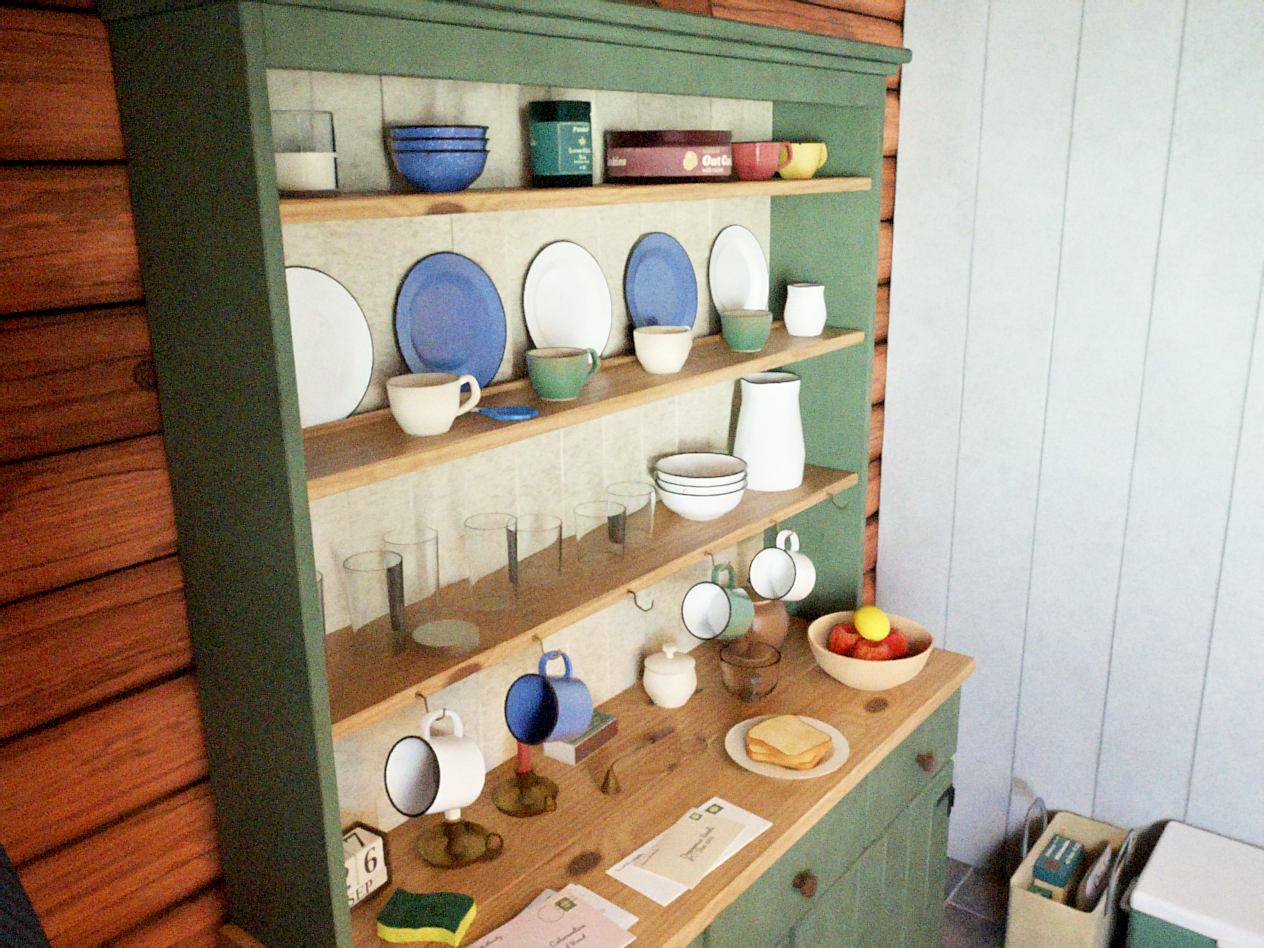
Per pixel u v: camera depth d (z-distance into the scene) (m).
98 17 1.090
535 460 1.700
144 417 1.232
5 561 1.139
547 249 1.626
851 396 2.106
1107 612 2.517
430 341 1.475
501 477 1.646
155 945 1.354
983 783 2.816
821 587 2.247
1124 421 2.399
